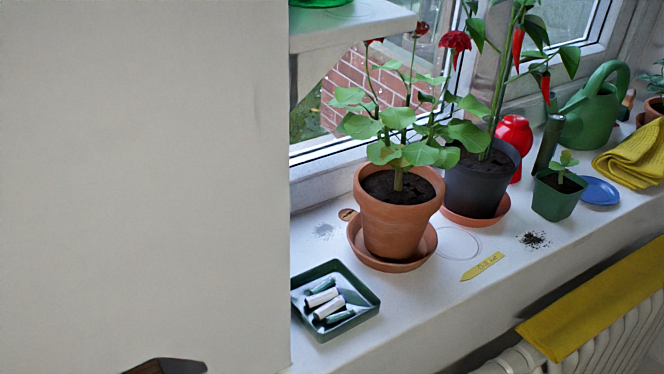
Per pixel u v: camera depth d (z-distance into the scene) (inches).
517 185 37.84
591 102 40.33
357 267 30.37
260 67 15.74
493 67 37.78
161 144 15.25
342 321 26.90
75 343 17.26
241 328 21.59
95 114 13.74
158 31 13.53
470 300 29.12
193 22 13.92
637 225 42.63
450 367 36.25
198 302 19.43
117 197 15.35
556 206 33.51
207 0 13.82
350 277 29.06
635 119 47.10
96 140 14.12
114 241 16.07
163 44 13.78
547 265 36.41
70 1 12.08
